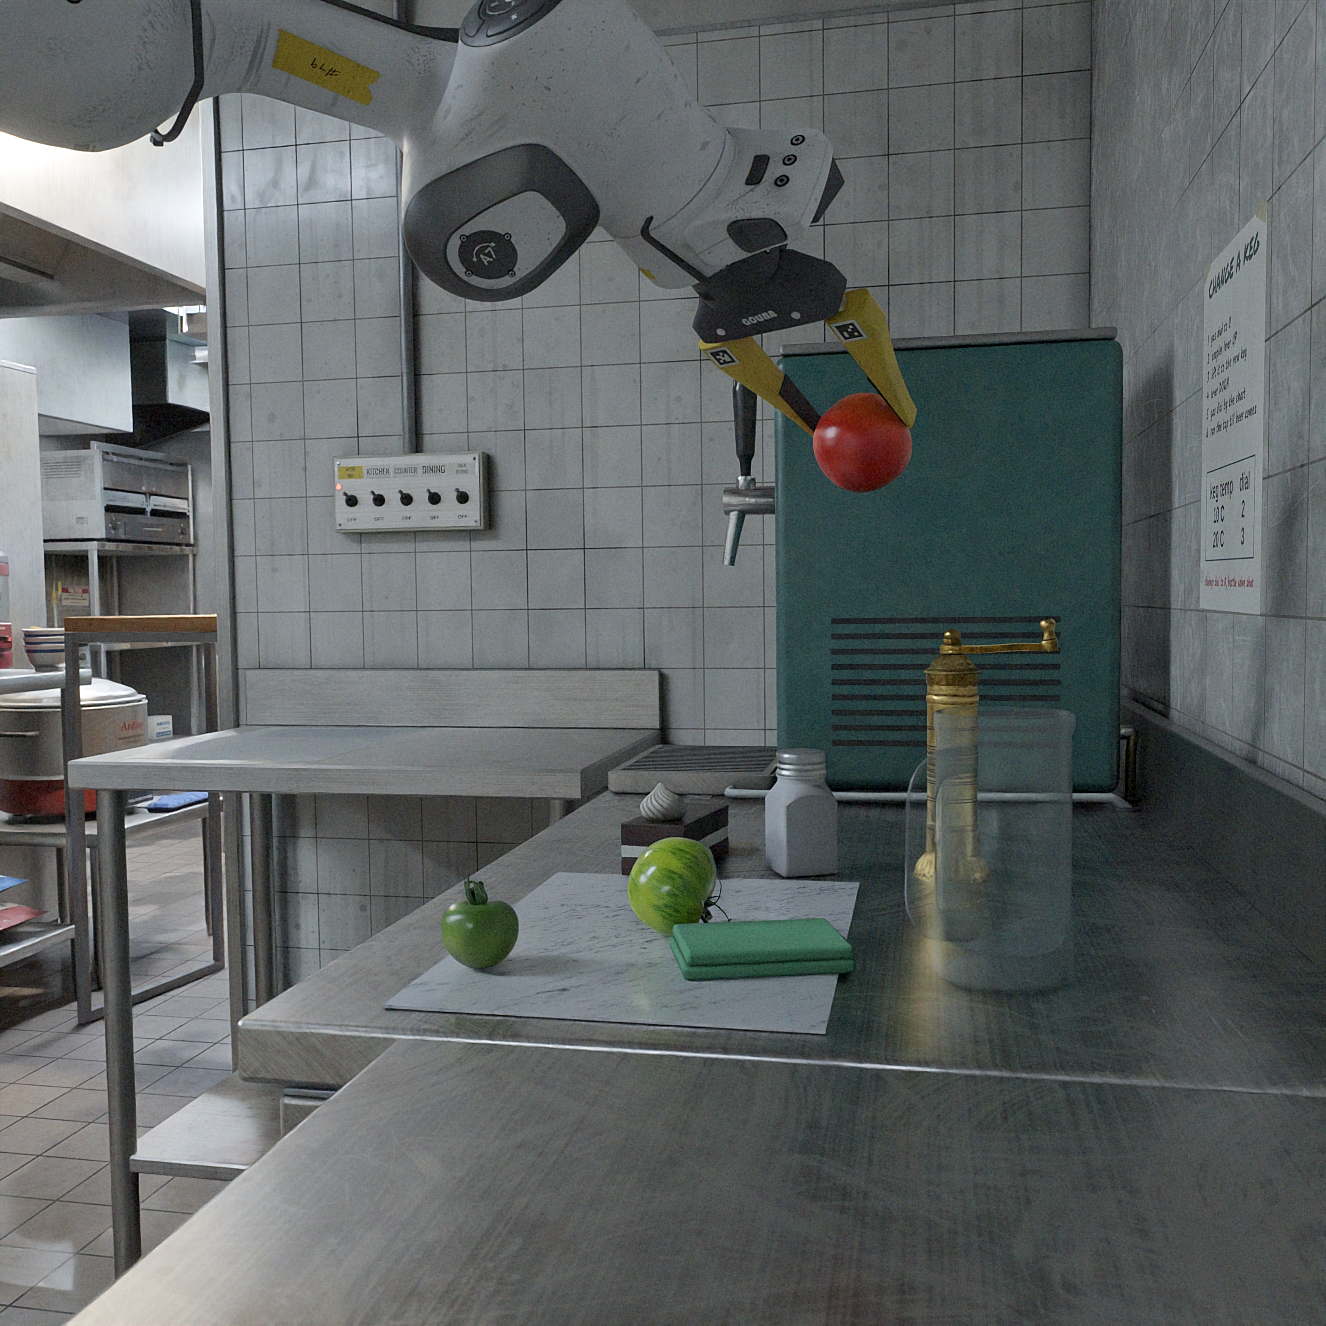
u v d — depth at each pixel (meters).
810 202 0.689
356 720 2.197
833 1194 0.465
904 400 0.850
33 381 3.926
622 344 2.078
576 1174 0.484
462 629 2.166
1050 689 1.288
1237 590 1.000
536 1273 0.413
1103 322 1.774
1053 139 1.920
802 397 0.896
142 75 0.627
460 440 2.146
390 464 2.141
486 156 0.669
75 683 3.032
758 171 0.698
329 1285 0.408
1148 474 1.415
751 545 2.054
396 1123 0.533
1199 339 1.151
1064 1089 0.560
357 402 2.181
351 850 2.234
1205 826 1.025
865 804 1.321
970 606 1.299
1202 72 1.138
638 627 2.101
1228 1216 0.445
